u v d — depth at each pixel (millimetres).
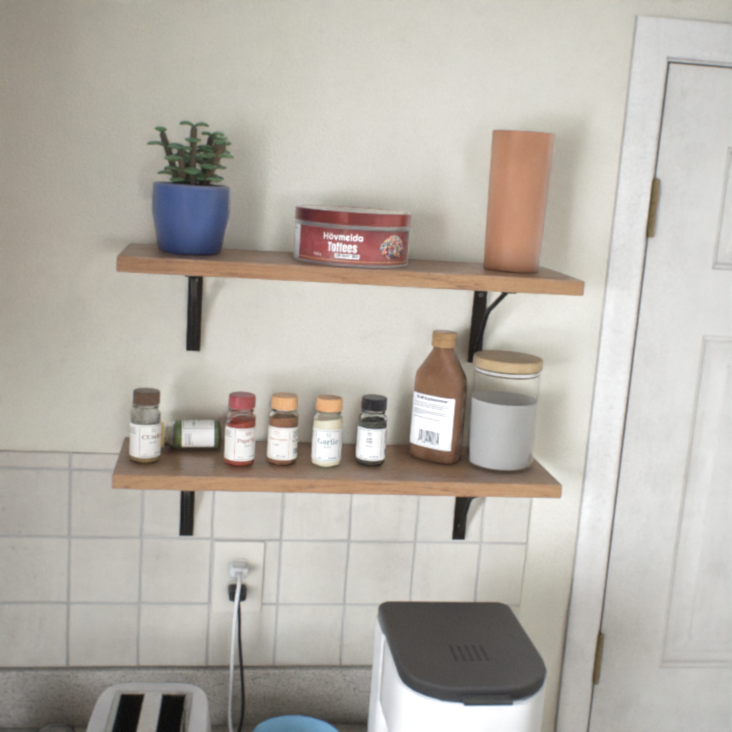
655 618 1784
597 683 1780
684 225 1648
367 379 1627
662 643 1800
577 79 1577
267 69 1511
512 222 1459
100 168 1507
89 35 1468
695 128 1619
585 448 1702
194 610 1656
